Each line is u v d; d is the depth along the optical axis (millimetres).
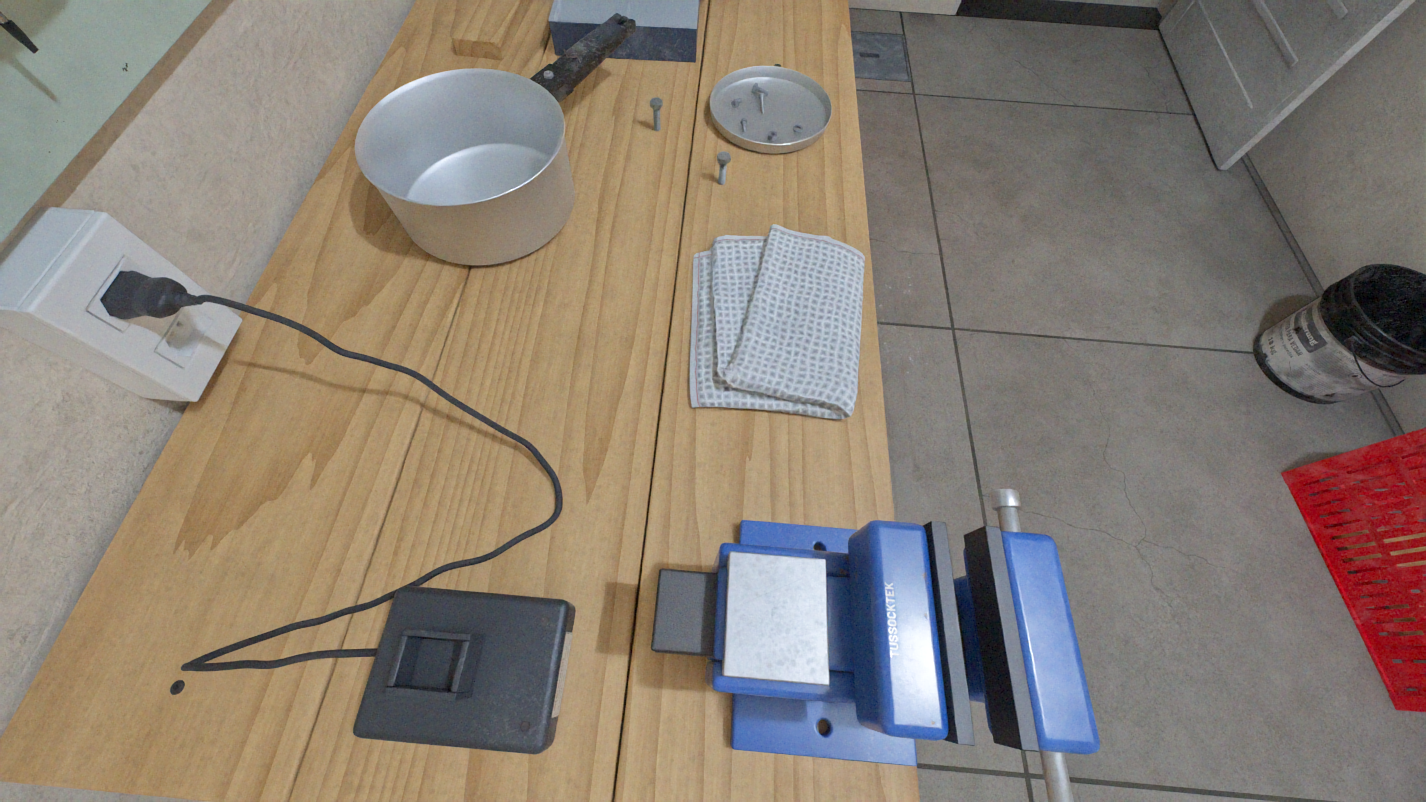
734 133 619
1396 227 1532
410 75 656
